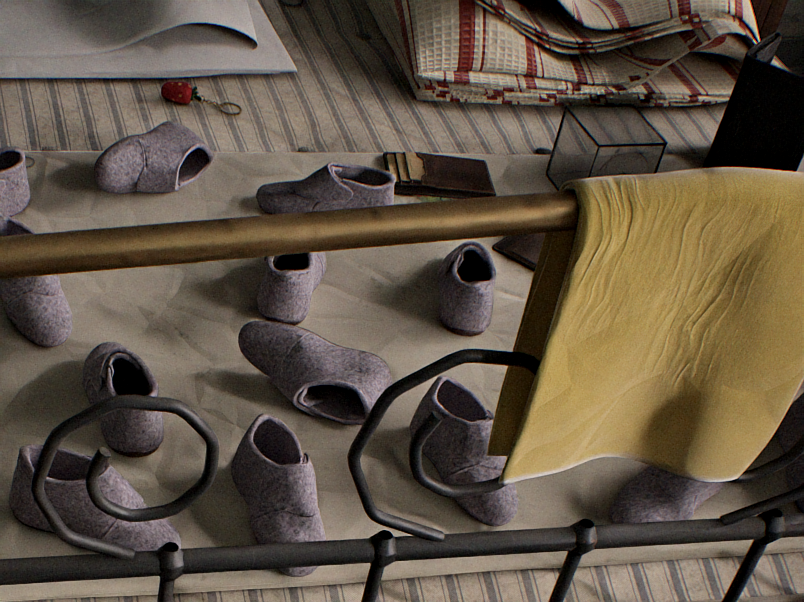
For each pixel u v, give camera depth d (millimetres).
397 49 1638
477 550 920
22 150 1308
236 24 1571
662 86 1620
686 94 1618
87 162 1408
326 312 1272
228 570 890
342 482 1113
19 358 1178
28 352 1185
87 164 1405
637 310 786
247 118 1511
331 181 1338
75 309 1234
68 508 1014
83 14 1607
